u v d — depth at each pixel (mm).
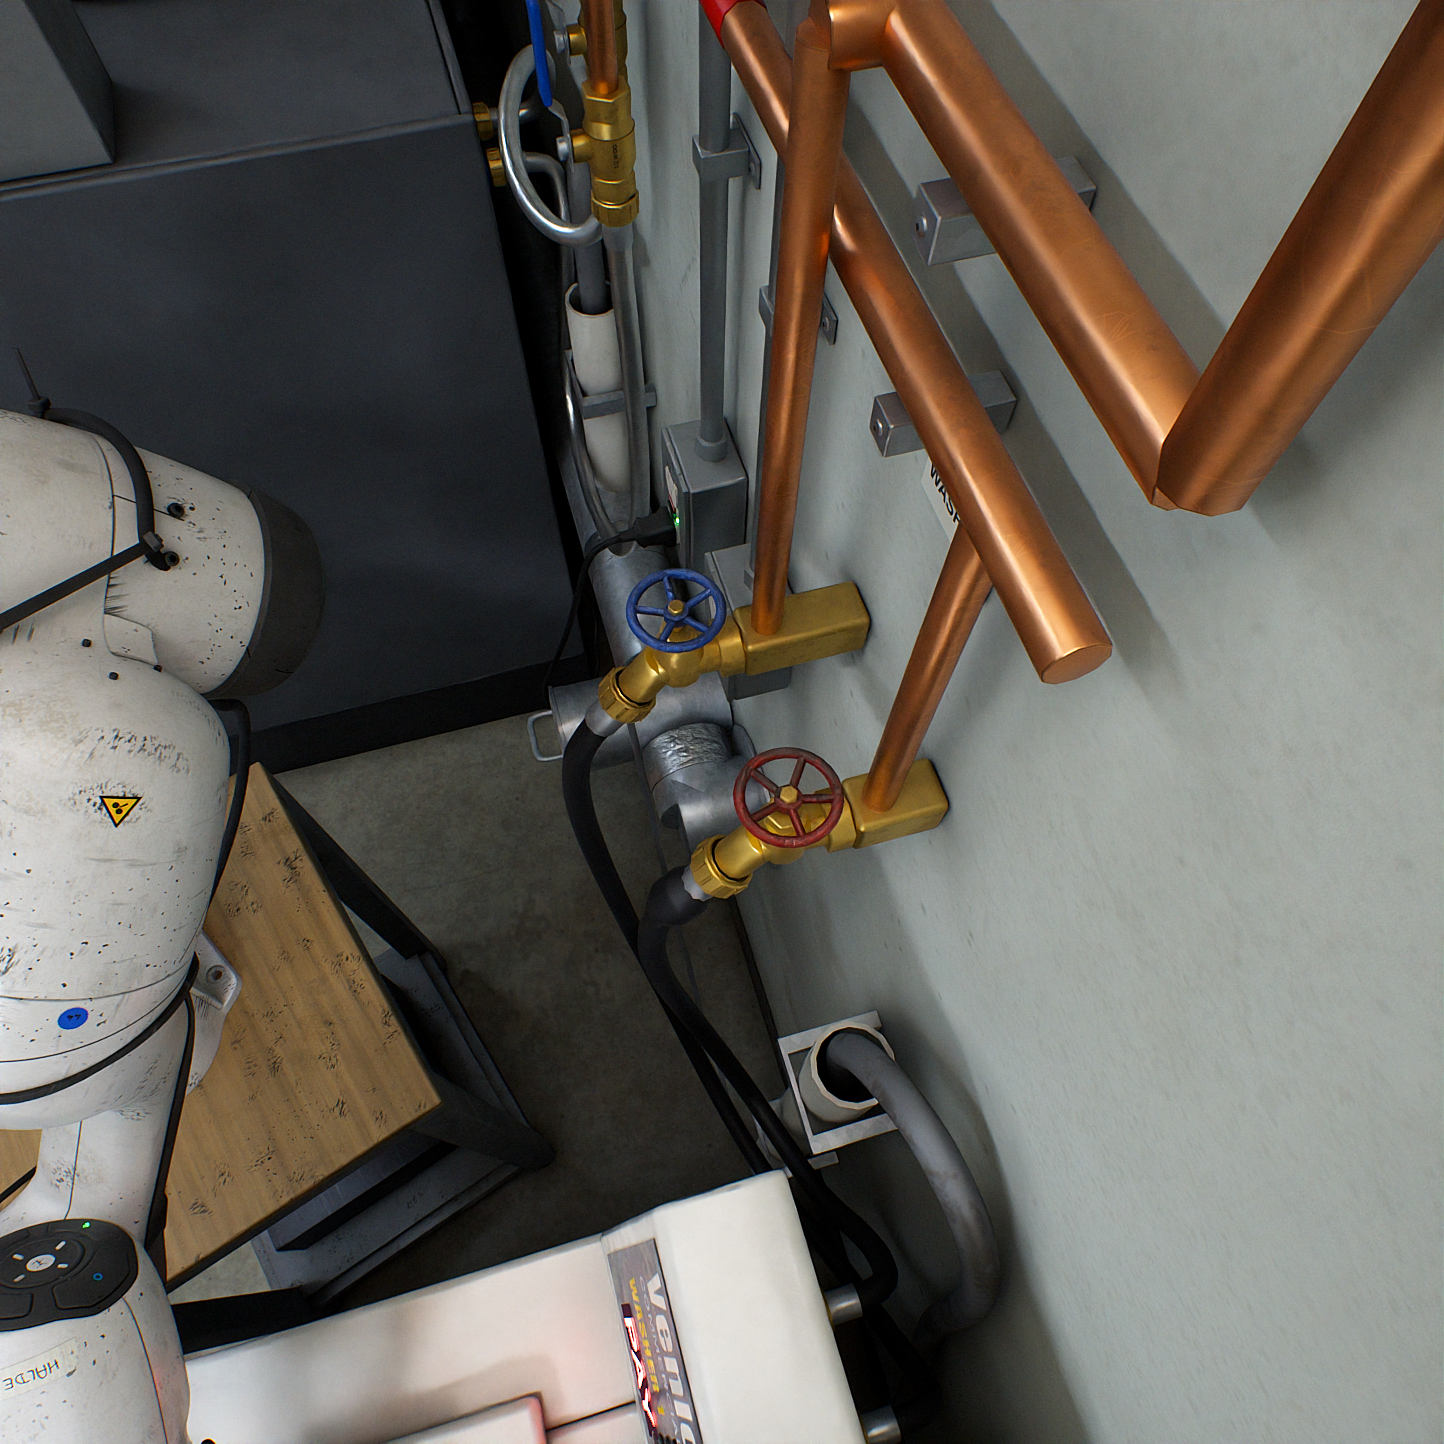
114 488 390
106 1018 373
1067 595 287
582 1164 1519
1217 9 226
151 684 371
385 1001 882
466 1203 1370
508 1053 1591
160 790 358
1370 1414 303
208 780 378
